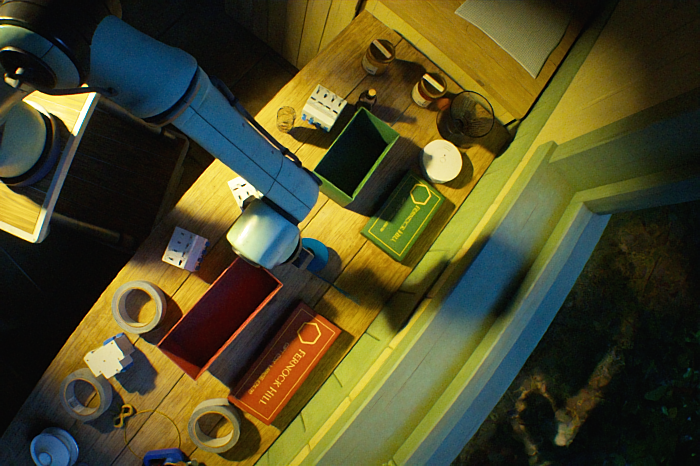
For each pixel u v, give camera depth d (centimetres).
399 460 58.4
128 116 132.4
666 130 45.8
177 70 34.8
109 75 32.2
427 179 98.2
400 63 100.1
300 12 133.2
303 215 57.5
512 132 105.7
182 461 79.1
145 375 82.4
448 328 64.5
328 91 87.2
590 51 92.4
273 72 181.3
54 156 70.5
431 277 80.7
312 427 73.8
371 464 60.2
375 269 94.0
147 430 81.1
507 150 98.4
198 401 84.0
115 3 31.2
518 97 102.3
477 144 101.9
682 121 42.7
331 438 60.6
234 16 167.4
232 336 80.9
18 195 69.5
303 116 91.1
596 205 65.3
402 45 100.8
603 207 64.2
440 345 64.0
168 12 174.6
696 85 42.5
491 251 67.1
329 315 91.1
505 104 103.2
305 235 91.9
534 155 74.5
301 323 86.7
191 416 79.3
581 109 73.7
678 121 43.2
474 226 81.3
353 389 73.7
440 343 64.1
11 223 68.8
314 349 86.6
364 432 60.5
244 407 82.7
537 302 63.6
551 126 82.6
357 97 97.1
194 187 88.3
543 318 68.0
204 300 86.1
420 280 87.1
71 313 155.2
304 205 56.6
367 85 97.9
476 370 60.6
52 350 151.8
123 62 32.0
